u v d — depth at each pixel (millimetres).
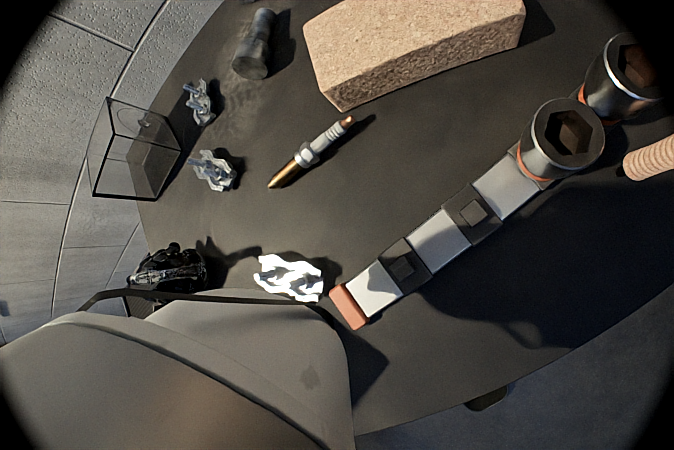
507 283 119
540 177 95
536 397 845
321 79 131
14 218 347
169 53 317
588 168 98
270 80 187
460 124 128
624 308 90
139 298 683
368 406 156
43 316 690
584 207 100
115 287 866
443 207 125
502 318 120
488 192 116
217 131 215
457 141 129
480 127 123
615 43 56
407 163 142
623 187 90
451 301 133
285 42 180
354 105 151
